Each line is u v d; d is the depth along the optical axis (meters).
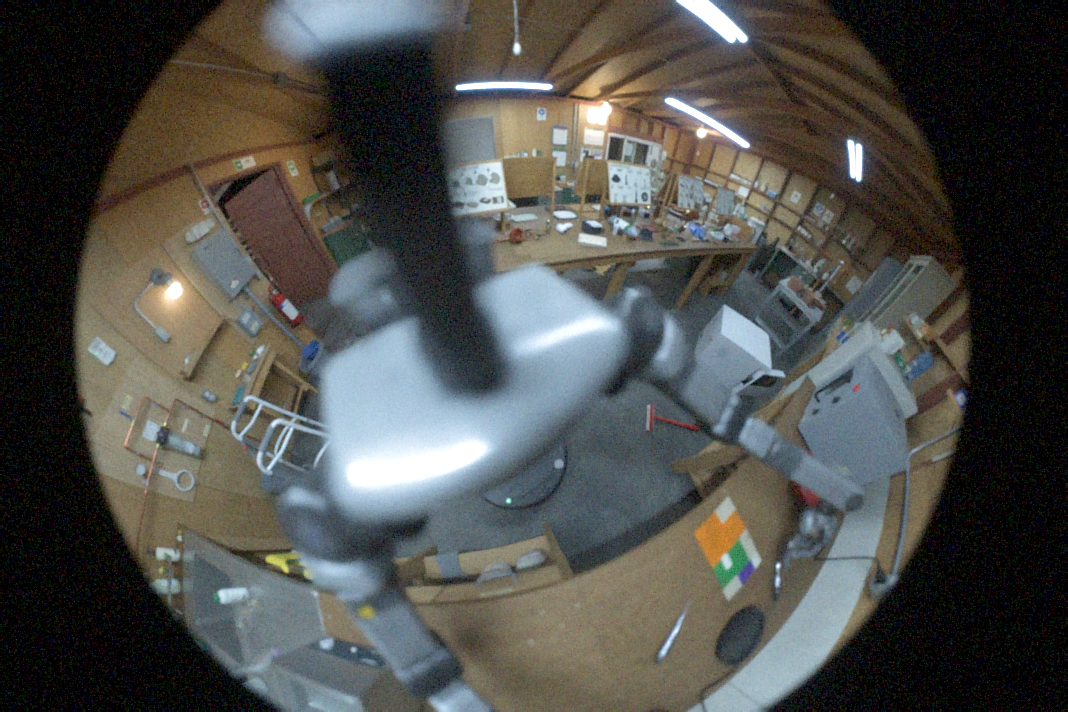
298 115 0.948
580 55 1.208
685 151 3.152
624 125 2.635
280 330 1.293
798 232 1.668
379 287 0.181
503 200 1.125
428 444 0.116
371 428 0.121
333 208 2.242
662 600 0.202
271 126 0.756
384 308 0.198
